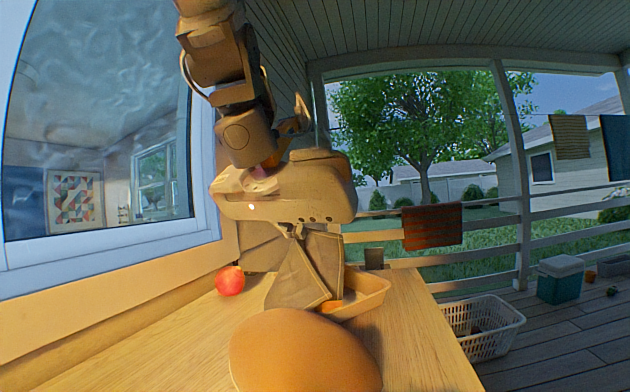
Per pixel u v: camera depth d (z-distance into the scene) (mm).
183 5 100
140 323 286
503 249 1466
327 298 269
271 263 856
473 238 3595
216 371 205
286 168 226
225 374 201
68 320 166
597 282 953
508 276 1447
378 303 351
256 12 847
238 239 657
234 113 204
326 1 1097
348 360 137
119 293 260
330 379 121
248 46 146
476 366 813
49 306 147
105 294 234
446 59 1510
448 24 1228
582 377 434
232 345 180
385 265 1509
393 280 458
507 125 1445
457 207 1530
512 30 1099
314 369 129
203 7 107
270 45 1020
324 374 124
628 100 906
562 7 708
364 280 419
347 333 179
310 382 118
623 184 983
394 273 500
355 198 236
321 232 297
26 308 120
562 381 473
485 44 1366
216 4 108
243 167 210
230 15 114
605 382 357
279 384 120
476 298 1138
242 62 153
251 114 185
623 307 615
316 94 1822
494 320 1024
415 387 158
